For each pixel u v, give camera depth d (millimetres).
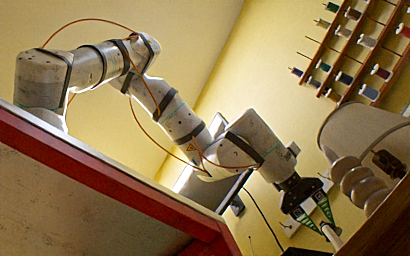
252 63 1374
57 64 674
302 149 988
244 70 1420
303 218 748
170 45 1644
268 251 996
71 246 422
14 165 365
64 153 329
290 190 764
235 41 1543
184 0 1543
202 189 1223
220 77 1601
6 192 383
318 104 968
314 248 830
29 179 373
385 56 763
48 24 1618
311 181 745
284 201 767
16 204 391
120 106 1801
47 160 332
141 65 959
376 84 776
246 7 1509
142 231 407
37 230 409
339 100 859
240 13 1550
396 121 493
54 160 331
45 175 370
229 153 782
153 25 1603
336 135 594
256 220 1099
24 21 1614
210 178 897
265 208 1075
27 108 642
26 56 696
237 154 779
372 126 522
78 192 380
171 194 385
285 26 1209
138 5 1563
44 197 384
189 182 1327
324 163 888
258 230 1073
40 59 687
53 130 352
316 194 741
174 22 1592
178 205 374
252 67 1368
